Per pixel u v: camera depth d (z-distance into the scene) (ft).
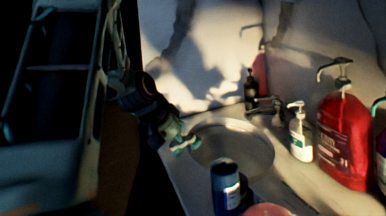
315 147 3.625
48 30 1.112
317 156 3.455
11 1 3.634
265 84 5.118
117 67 1.775
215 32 4.685
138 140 4.364
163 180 4.074
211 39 4.667
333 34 3.619
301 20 4.122
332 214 2.686
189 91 4.586
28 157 0.821
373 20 3.099
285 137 3.877
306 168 3.266
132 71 2.037
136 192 4.408
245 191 2.746
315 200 2.831
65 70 0.999
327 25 3.693
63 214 0.796
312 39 3.962
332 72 3.696
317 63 3.922
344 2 3.420
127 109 2.028
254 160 4.121
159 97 2.118
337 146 2.964
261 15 4.991
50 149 0.836
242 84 4.942
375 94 3.163
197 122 4.396
